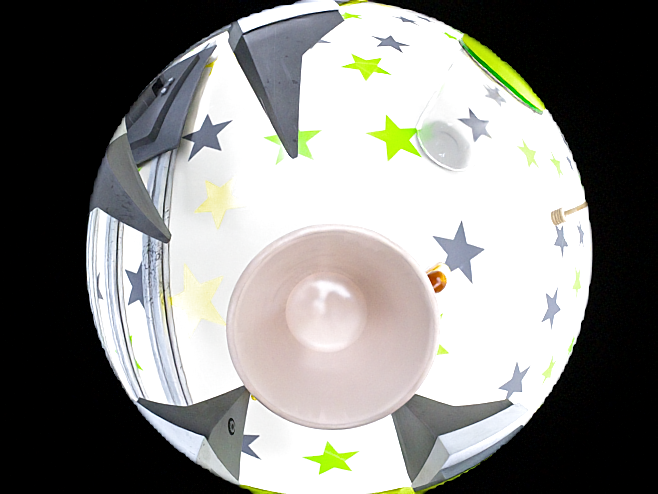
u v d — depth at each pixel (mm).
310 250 115
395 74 231
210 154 201
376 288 150
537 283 210
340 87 221
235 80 215
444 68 243
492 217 214
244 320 96
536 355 199
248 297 96
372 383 111
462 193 214
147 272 163
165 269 177
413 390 86
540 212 223
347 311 187
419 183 212
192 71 187
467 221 211
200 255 188
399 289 117
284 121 85
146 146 170
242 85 215
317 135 211
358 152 211
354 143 212
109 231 164
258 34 53
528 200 223
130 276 178
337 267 164
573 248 225
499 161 226
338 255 132
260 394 82
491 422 54
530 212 221
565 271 218
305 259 130
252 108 211
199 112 207
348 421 84
